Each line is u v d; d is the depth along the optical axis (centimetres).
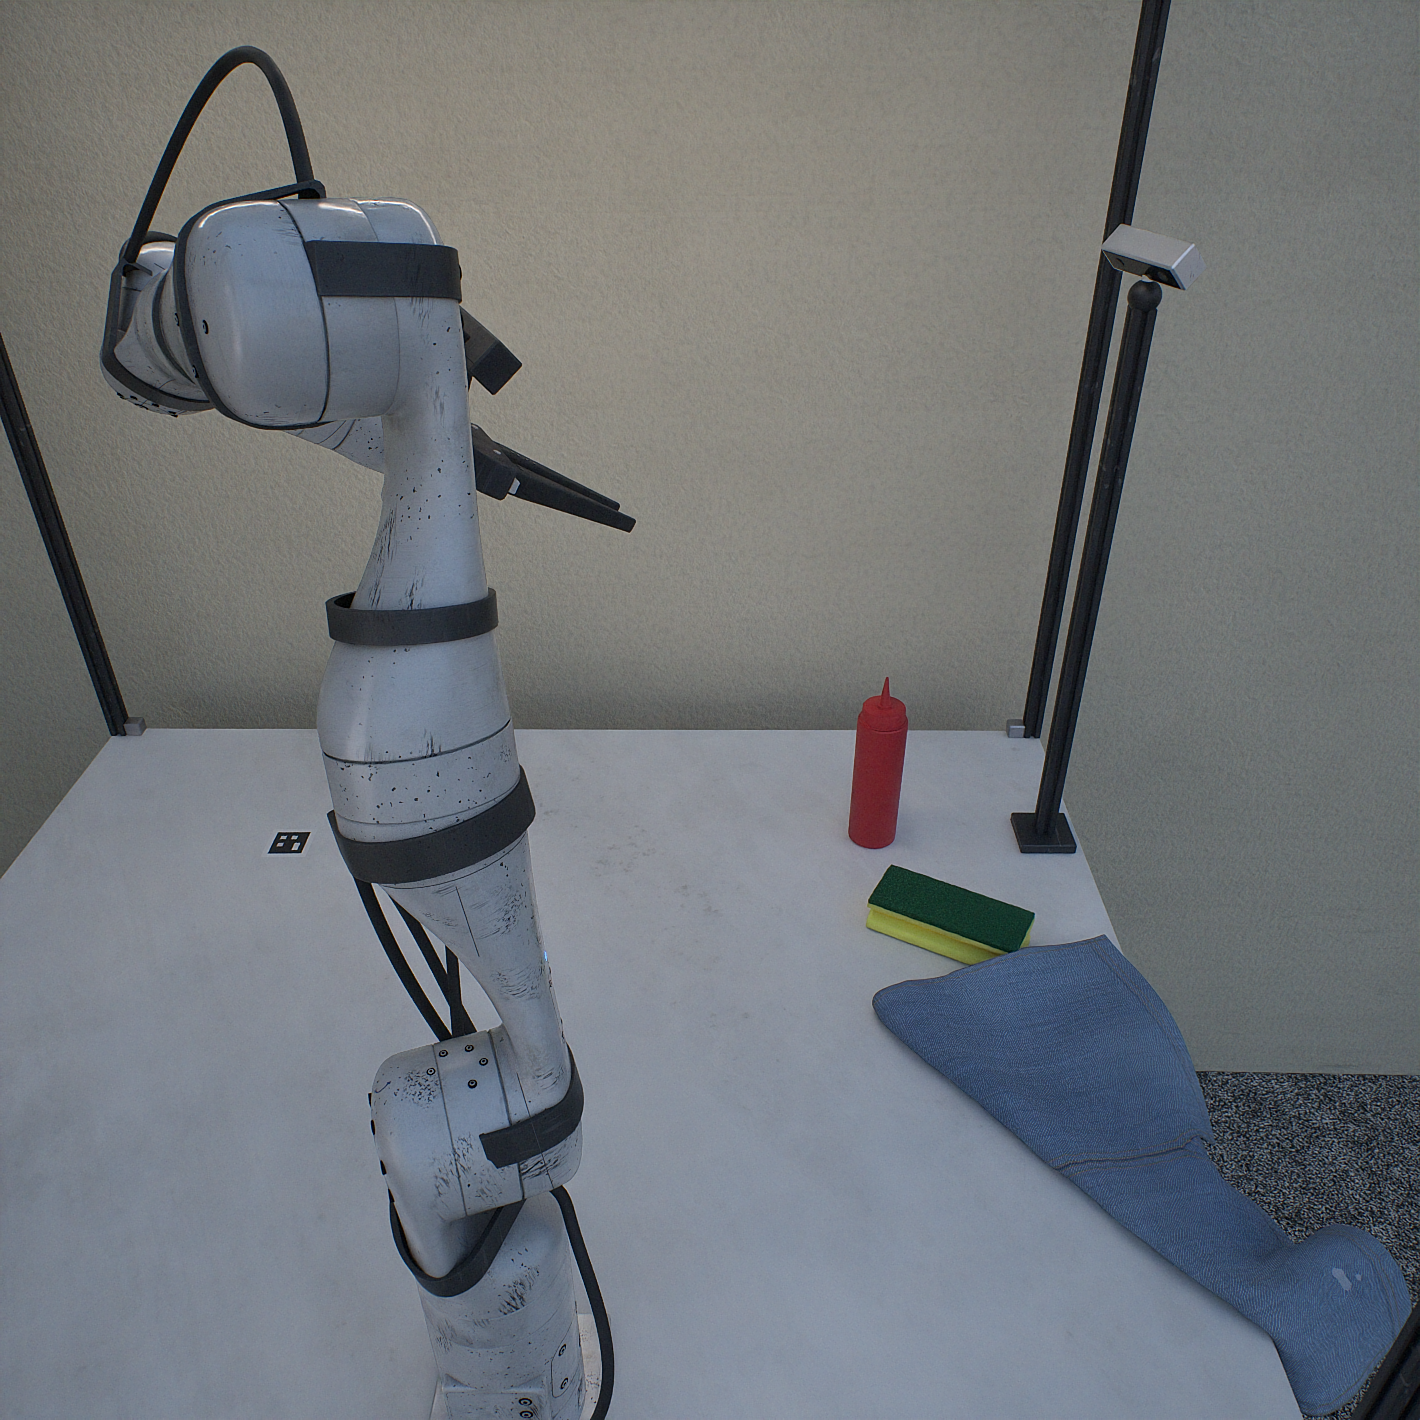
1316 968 184.0
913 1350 83.6
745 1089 102.8
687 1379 82.1
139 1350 84.1
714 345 134.0
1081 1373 82.2
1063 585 135.7
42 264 131.4
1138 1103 100.4
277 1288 87.9
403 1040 107.8
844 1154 97.2
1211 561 146.6
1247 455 139.0
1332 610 149.8
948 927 113.7
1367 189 122.9
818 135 121.8
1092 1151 95.1
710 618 153.3
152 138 124.0
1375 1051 193.8
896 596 150.7
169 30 118.4
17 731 166.9
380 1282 88.3
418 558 53.2
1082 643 117.1
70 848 131.3
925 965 115.1
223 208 47.3
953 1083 103.1
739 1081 103.5
